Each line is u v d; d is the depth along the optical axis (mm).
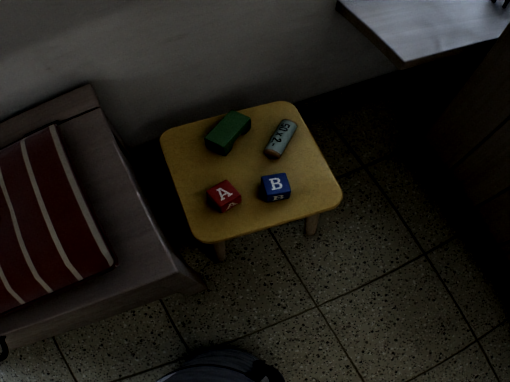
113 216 507
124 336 858
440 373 811
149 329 867
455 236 949
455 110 774
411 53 618
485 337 841
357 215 973
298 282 911
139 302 743
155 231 500
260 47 733
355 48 867
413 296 892
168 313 882
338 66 920
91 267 448
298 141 725
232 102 891
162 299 895
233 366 572
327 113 1088
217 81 787
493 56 587
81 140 552
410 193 995
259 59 771
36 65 523
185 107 830
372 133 1063
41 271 429
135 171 830
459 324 859
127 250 490
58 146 513
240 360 677
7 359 819
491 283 897
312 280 913
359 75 1007
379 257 932
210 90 808
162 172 1020
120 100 709
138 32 563
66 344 845
